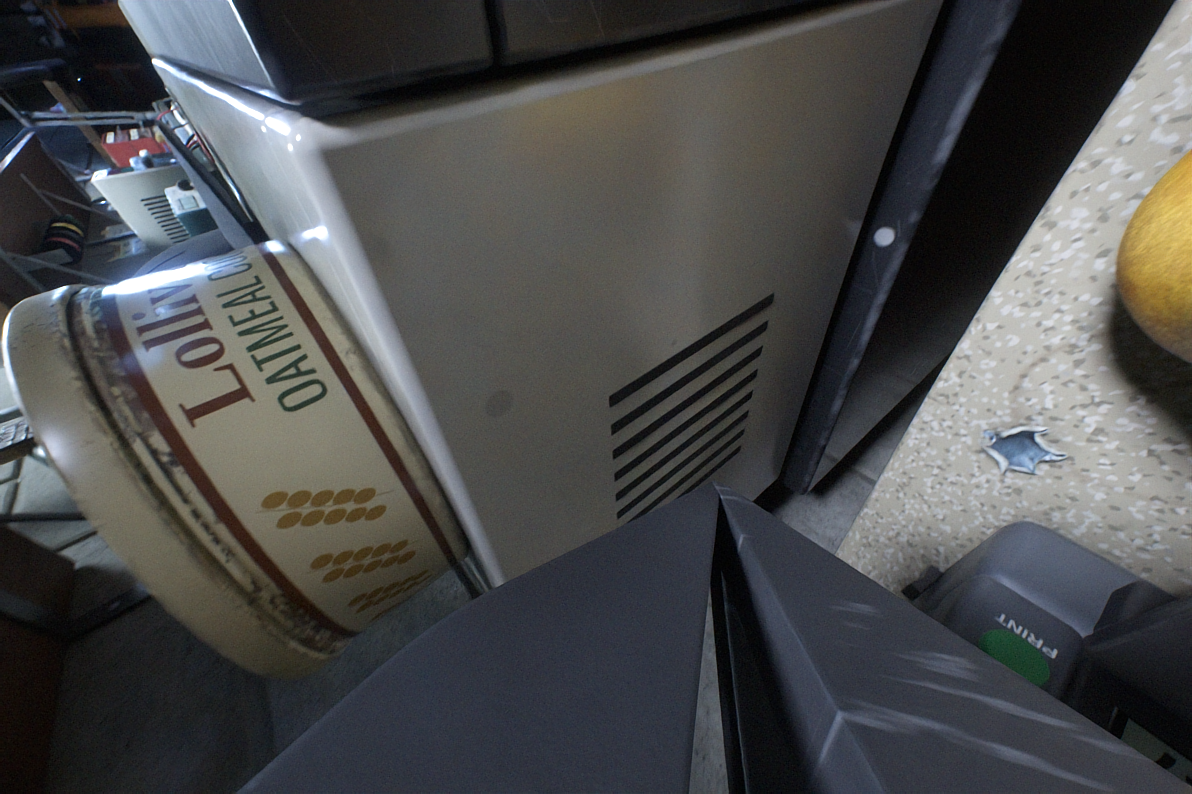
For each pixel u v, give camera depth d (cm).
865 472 51.6
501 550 17.9
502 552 18.0
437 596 45.3
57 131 320.7
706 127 13.8
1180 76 13.0
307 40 7.4
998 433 19.7
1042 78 24.6
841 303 29.2
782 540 5.7
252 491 13.7
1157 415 16.5
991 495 21.9
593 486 20.0
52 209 128.5
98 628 46.7
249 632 14.2
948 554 25.2
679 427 22.4
